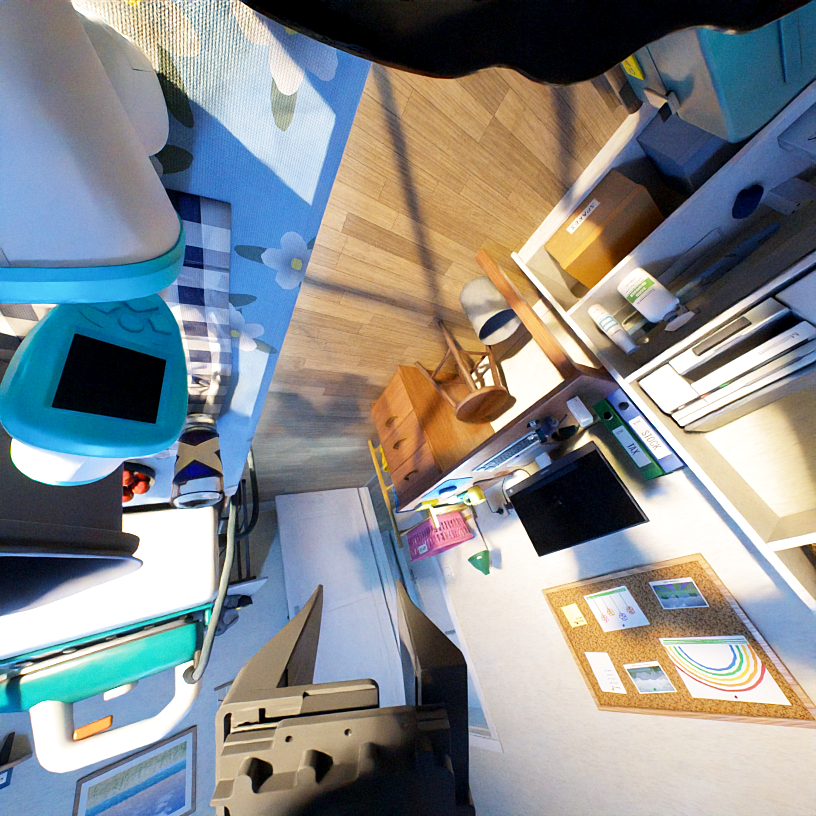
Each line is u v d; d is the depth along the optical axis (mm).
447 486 1519
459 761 129
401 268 1252
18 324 193
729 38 354
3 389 89
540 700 1619
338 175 920
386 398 1831
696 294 1092
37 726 388
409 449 1627
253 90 143
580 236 1140
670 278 1153
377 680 2401
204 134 149
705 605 1112
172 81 133
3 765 1445
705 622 1111
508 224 1236
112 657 428
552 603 1571
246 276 213
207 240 186
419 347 1703
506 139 980
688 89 437
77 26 53
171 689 1943
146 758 1739
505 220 1217
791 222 986
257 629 2325
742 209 907
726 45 358
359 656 2429
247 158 162
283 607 2486
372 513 3278
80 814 1546
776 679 976
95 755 397
